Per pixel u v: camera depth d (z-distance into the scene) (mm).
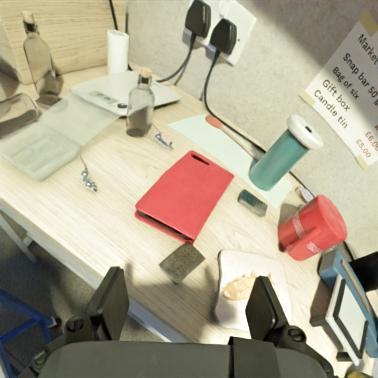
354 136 202
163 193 192
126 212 191
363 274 340
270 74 171
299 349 80
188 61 184
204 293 226
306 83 162
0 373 246
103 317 80
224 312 224
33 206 142
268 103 226
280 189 310
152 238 203
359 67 104
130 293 191
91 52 127
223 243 242
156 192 188
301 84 167
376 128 166
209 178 220
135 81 176
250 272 245
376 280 330
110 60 141
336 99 162
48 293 743
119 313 102
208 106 264
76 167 162
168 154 217
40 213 147
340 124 197
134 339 915
